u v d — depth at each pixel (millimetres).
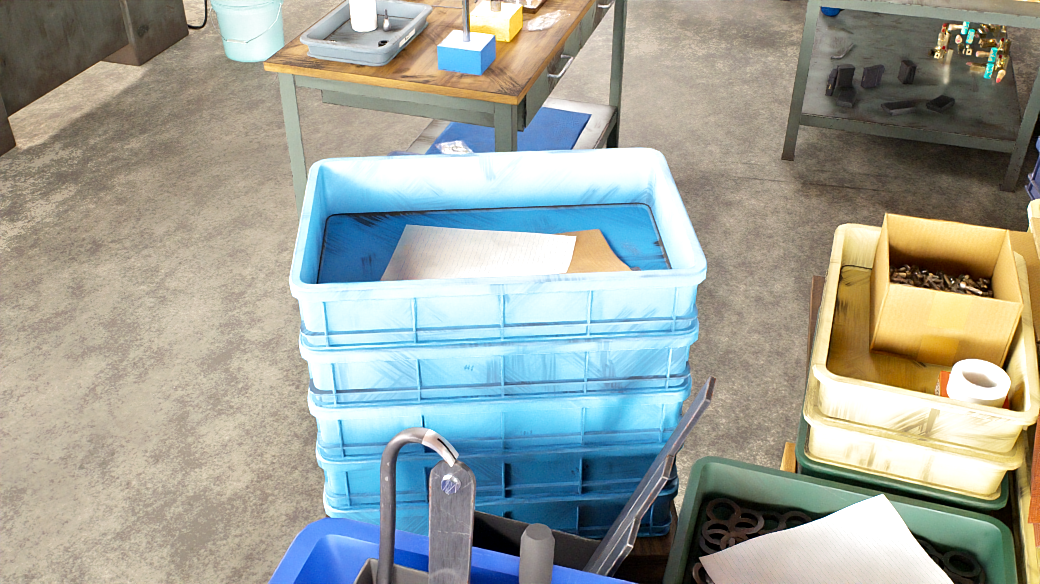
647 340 1449
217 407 2650
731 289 3079
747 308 3001
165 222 3392
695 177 3638
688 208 3464
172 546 2276
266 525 2326
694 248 1441
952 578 1382
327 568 1306
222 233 3336
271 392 2698
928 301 1490
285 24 4841
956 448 1405
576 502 1628
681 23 4850
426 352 1433
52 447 2531
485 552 1260
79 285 3097
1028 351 1450
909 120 3588
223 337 2889
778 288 3083
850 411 1435
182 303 3022
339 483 1584
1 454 2511
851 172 3668
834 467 1487
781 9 5001
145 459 2497
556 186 1706
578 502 1629
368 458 1550
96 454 2511
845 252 1739
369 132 3926
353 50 2336
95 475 2453
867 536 1440
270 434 2568
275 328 2923
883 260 1577
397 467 1556
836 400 1431
